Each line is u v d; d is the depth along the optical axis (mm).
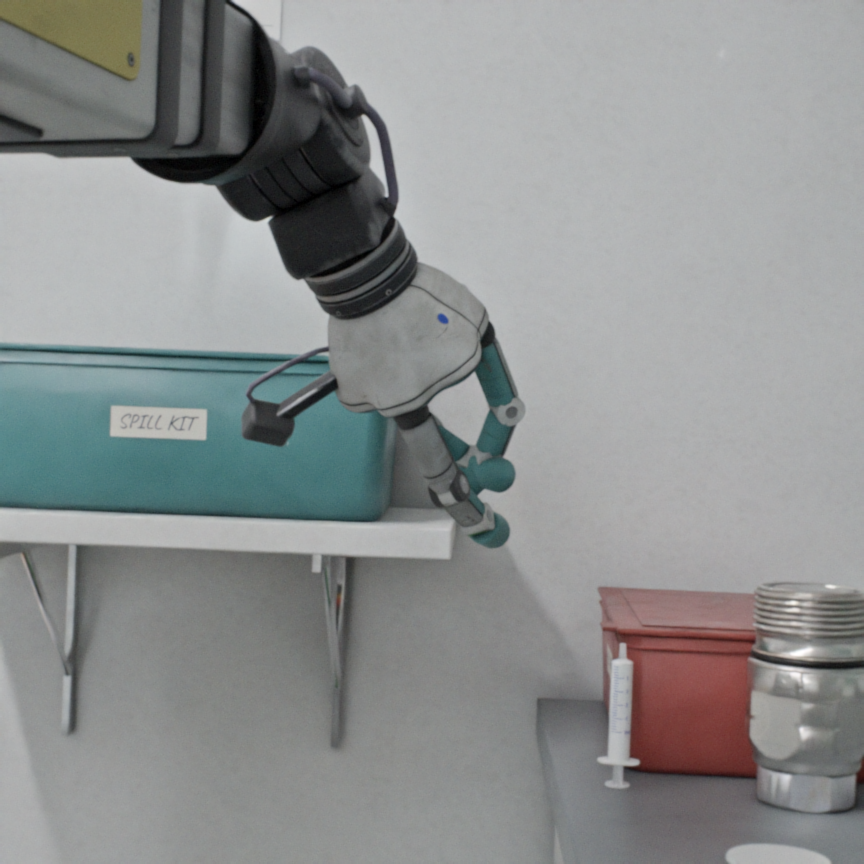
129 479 1083
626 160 1327
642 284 1326
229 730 1328
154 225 1332
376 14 1330
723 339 1325
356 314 784
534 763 1324
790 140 1325
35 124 516
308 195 749
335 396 1082
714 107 1326
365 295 773
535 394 1326
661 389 1325
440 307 794
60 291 1332
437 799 1325
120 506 1085
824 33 1325
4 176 1333
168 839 1328
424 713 1326
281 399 1082
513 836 1324
